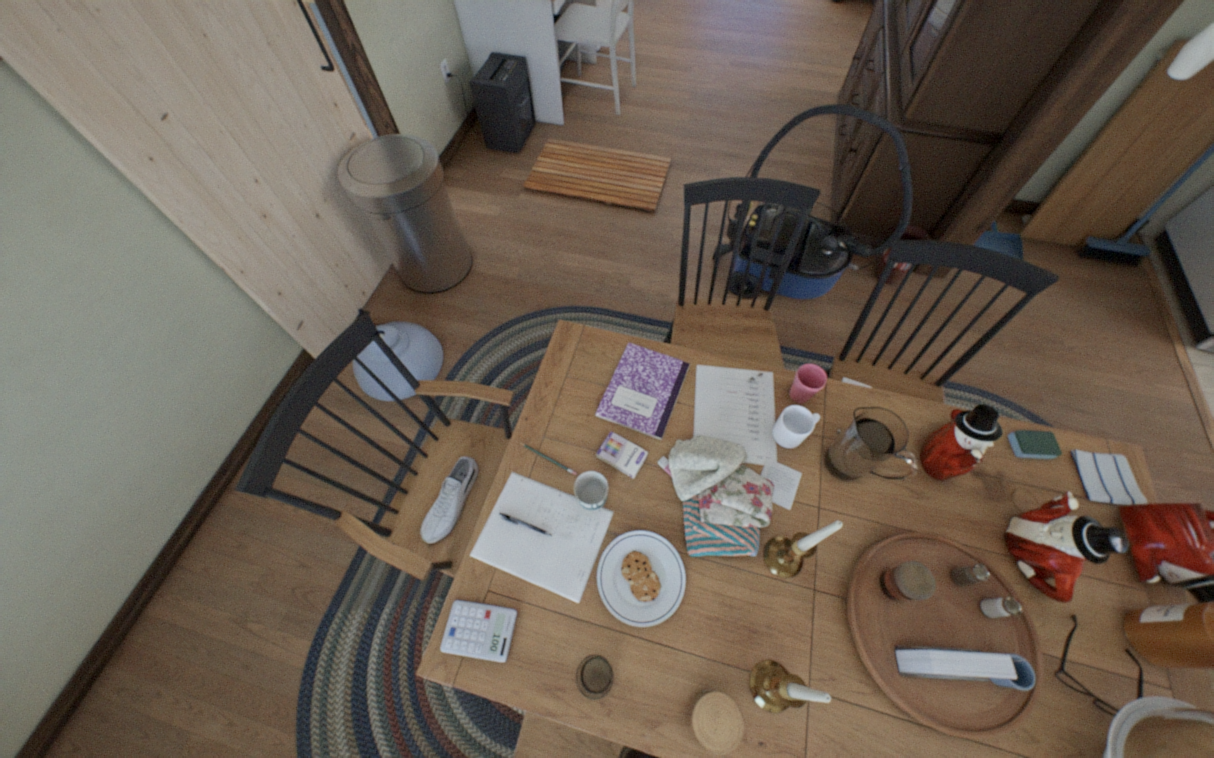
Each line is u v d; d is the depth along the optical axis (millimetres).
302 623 1750
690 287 2525
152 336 1613
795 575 1112
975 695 967
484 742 1566
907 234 2388
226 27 1545
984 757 945
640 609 1075
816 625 1064
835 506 1195
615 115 3297
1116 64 1618
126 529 1668
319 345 2234
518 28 2796
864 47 2833
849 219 2522
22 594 1424
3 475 1324
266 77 1708
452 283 2514
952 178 2202
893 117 2086
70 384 1425
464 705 1617
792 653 1037
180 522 1851
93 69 1255
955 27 1748
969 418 1116
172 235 1604
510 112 2847
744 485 1158
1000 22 1700
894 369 1733
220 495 1981
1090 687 1001
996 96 1889
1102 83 1670
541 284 2546
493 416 2157
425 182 2022
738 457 1197
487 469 1561
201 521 1923
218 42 1531
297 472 2039
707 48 3725
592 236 2720
